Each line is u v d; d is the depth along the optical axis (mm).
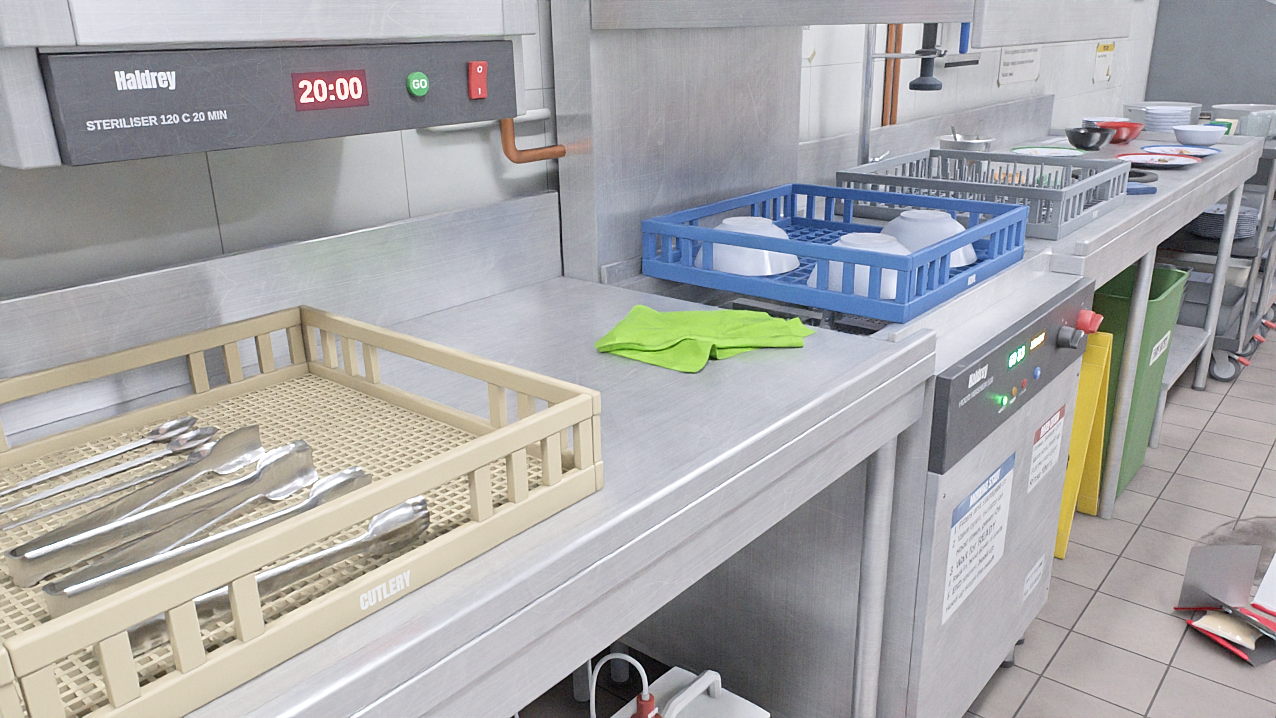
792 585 1541
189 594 595
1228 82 4501
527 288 1608
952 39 2853
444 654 661
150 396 1158
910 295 1373
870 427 1155
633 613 839
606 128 1576
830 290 1447
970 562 1500
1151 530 2527
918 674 1428
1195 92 4598
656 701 1484
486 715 714
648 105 1646
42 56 723
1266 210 3282
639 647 1834
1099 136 3082
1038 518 1778
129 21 748
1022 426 1574
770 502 995
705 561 916
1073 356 1723
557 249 1665
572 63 1541
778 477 990
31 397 1062
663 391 1141
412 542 787
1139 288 2377
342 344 1120
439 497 862
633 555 814
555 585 740
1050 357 1607
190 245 1205
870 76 2283
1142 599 2228
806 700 1590
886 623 1440
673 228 1602
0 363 1031
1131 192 2347
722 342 1275
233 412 1074
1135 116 3987
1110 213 2130
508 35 1049
